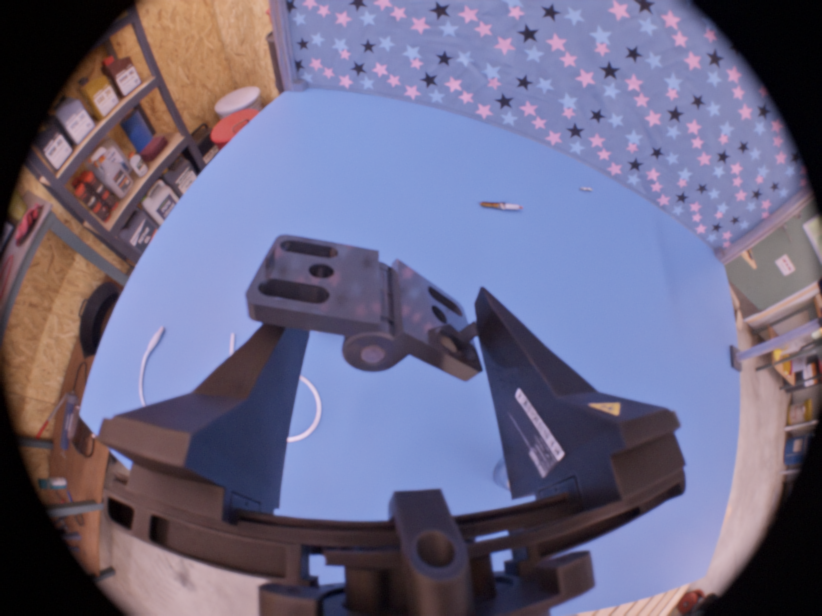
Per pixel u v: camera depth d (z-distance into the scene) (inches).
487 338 4.21
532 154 21.32
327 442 12.59
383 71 19.95
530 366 3.21
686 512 11.71
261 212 16.71
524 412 3.32
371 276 3.75
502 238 17.57
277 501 3.00
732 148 11.62
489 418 13.69
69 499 21.11
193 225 16.01
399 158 19.33
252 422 2.43
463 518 2.22
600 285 17.22
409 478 12.35
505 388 3.77
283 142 19.30
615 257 18.32
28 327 20.39
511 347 3.59
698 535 10.81
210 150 51.77
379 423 13.16
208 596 26.99
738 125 9.60
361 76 20.81
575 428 2.45
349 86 22.07
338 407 13.23
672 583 9.35
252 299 2.81
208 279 14.78
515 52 15.24
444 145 20.36
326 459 12.29
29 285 19.74
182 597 25.11
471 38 15.26
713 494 12.08
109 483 30.75
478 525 2.17
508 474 3.69
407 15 14.47
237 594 28.74
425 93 21.25
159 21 21.41
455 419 13.54
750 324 60.95
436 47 16.76
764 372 55.86
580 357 15.27
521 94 18.50
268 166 18.24
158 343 13.06
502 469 11.90
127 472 33.01
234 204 16.82
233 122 44.65
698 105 11.04
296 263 3.49
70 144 17.41
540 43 13.78
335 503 11.56
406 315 3.54
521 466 3.38
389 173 18.67
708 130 12.12
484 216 18.06
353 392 13.56
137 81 22.15
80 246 20.37
